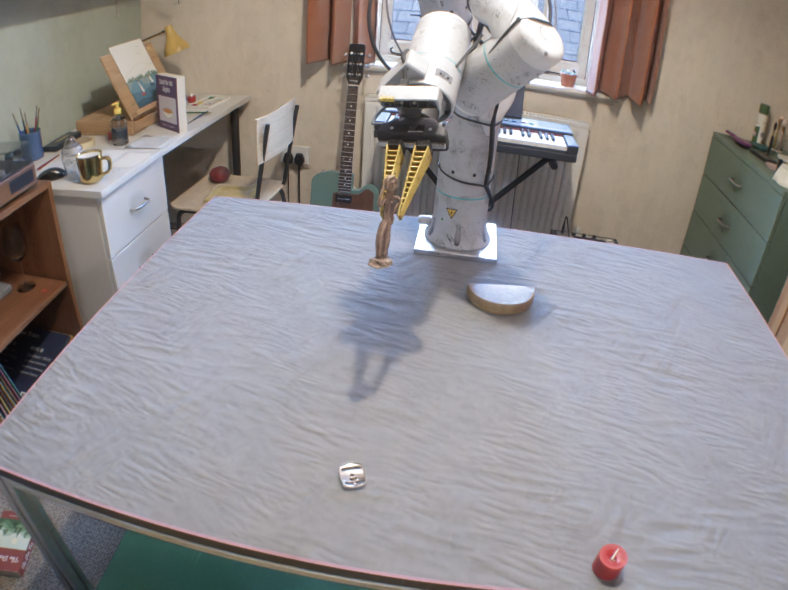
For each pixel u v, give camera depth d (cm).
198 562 110.7
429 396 88.8
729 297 122.5
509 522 69.0
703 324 111.6
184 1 234.7
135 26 238.1
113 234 163.9
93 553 129.7
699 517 69.1
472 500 71.9
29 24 165.6
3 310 148.8
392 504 70.6
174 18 239.7
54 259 161.5
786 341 146.2
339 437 80.1
